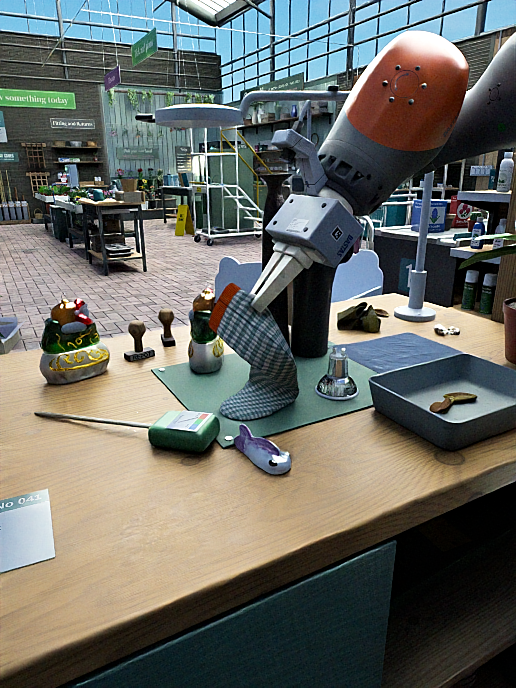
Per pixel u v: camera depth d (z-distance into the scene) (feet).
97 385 2.486
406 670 2.430
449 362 2.408
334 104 32.775
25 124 40.186
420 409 1.904
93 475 1.748
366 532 1.520
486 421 1.872
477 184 24.488
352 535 1.491
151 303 16.061
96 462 1.826
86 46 40.899
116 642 1.181
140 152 44.909
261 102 39.718
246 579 1.329
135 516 1.538
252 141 42.897
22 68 39.266
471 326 3.357
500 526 3.215
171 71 44.586
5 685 1.070
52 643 1.125
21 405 2.280
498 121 1.952
